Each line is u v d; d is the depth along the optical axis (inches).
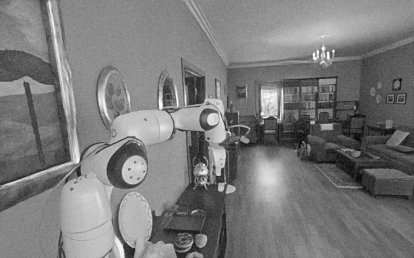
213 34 160.96
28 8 27.89
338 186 158.45
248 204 139.10
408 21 157.92
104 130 42.31
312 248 96.04
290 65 309.05
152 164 63.35
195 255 43.02
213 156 34.47
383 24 160.52
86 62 37.86
